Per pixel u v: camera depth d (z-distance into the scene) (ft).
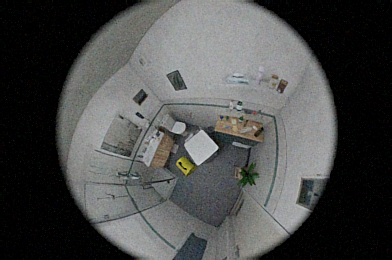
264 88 1.349
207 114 4.973
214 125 6.056
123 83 2.512
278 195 0.796
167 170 6.250
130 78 2.767
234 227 1.608
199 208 3.868
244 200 2.772
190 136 4.009
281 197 0.665
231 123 3.847
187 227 2.265
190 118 6.684
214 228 2.402
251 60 1.149
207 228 2.390
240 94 2.490
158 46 1.437
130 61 2.049
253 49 0.837
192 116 6.156
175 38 1.155
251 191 2.337
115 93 2.304
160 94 4.724
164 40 1.214
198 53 1.596
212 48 1.311
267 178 1.716
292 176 0.674
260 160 2.856
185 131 7.037
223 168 5.019
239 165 4.673
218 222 2.768
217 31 0.773
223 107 3.672
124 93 2.817
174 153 7.128
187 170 4.683
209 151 3.329
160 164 5.330
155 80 3.413
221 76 2.163
